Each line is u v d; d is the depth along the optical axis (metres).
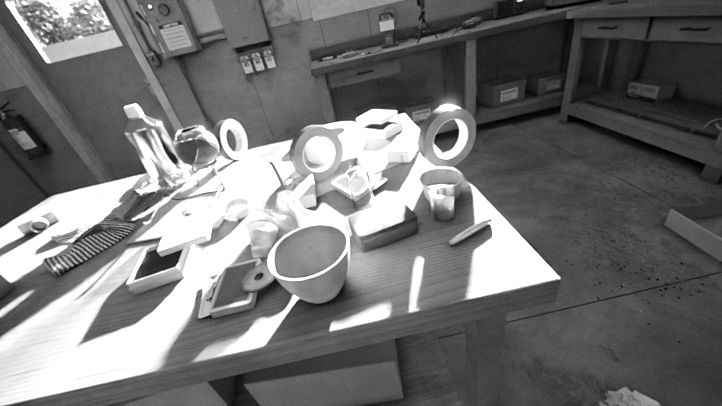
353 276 0.409
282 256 0.390
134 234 0.626
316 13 2.686
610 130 2.395
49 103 2.796
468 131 0.589
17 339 0.433
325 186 0.647
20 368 0.386
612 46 2.585
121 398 0.359
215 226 0.587
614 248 1.419
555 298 0.357
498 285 0.351
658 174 1.815
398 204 0.477
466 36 2.349
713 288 1.164
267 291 0.417
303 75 2.942
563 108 2.639
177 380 0.353
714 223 1.422
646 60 2.444
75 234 0.677
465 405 1.000
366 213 0.474
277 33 2.736
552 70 2.948
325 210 0.567
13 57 2.583
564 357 1.064
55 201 0.925
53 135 2.954
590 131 2.447
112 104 2.973
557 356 1.071
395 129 0.831
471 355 0.502
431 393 0.851
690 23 1.561
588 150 2.206
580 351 1.070
